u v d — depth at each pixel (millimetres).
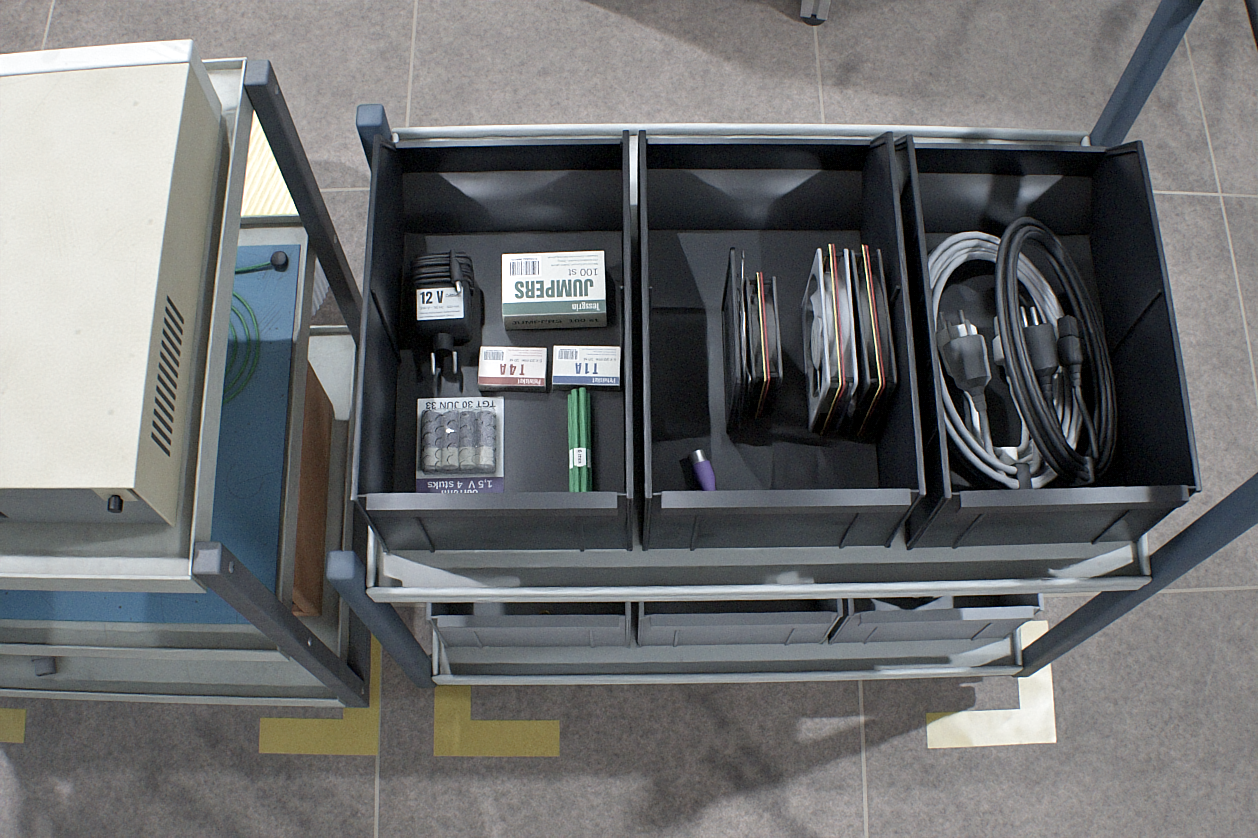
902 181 1203
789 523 1137
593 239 1302
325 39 2088
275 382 1408
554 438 1239
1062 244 1248
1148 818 1712
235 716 1755
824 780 1733
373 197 1142
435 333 1237
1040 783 1729
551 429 1242
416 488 1222
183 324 1074
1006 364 1149
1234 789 1723
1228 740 1744
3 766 1727
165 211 1028
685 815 1719
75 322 998
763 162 1279
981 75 2071
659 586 1188
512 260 1261
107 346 991
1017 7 2116
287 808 1717
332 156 2019
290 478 1368
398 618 1366
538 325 1265
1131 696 1765
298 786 1726
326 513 1661
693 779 1733
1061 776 1732
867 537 1182
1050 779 1731
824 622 1465
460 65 2071
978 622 1480
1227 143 2040
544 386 1241
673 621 1465
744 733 1752
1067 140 1344
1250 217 1998
